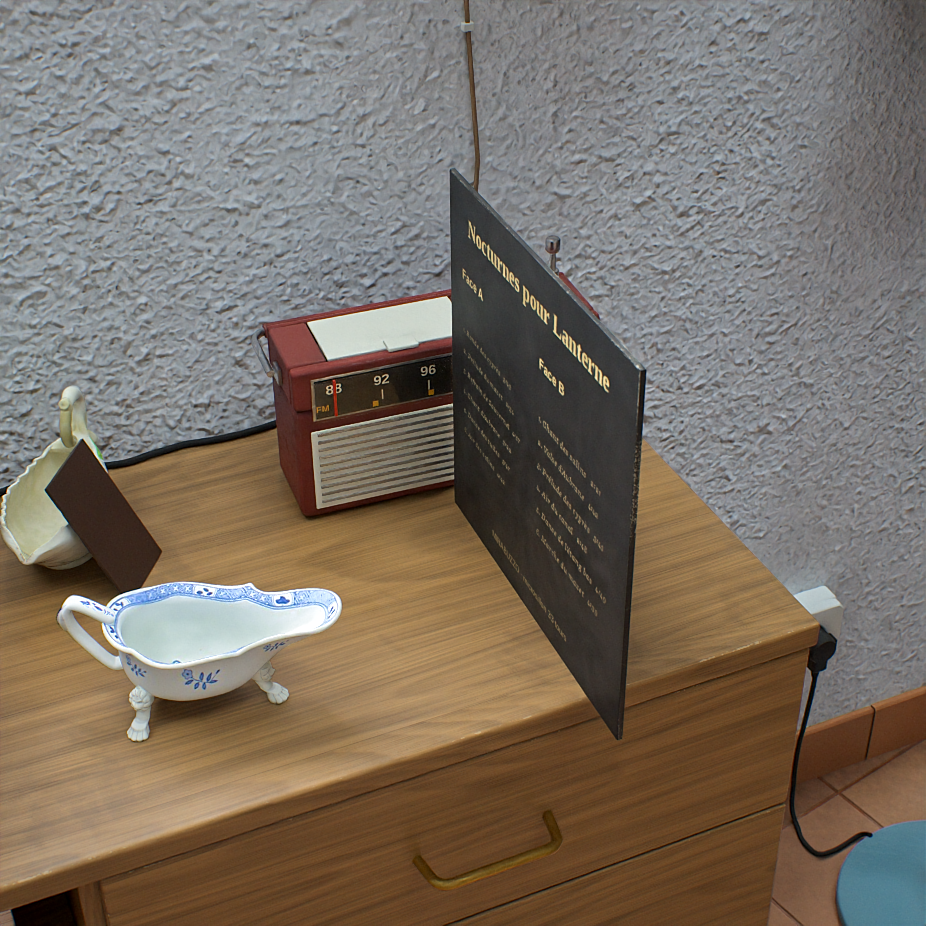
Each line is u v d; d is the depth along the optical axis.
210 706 1.193
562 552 1.175
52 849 1.082
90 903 1.128
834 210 1.666
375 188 1.431
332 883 1.194
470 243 1.210
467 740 1.165
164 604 1.191
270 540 1.356
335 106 1.372
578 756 1.232
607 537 1.088
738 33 1.501
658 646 1.241
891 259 1.737
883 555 2.003
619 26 1.445
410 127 1.413
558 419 1.123
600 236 1.561
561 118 1.471
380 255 1.470
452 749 1.163
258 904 1.173
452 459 1.386
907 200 1.701
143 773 1.138
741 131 1.563
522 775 1.217
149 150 1.325
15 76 1.248
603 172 1.522
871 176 1.662
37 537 1.337
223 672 1.143
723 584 1.301
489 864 1.211
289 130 1.367
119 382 1.429
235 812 1.109
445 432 1.367
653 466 1.437
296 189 1.399
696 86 1.513
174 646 1.206
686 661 1.227
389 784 1.157
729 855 1.387
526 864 1.278
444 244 1.492
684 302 1.649
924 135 1.662
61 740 1.166
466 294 1.244
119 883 1.103
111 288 1.377
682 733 1.270
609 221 1.556
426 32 1.370
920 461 1.936
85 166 1.310
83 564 1.332
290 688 1.208
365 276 1.475
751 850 1.397
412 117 1.408
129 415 1.451
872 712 2.156
